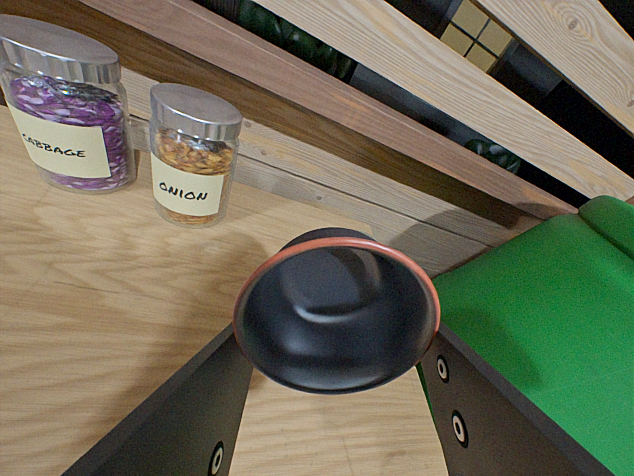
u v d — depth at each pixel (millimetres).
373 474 176
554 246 277
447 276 444
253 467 152
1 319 151
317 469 165
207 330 198
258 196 359
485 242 630
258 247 287
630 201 542
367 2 293
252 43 251
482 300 314
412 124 343
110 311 179
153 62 324
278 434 169
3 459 117
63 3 280
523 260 301
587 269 233
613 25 322
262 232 308
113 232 223
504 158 2519
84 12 286
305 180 470
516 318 266
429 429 218
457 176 380
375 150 431
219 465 66
